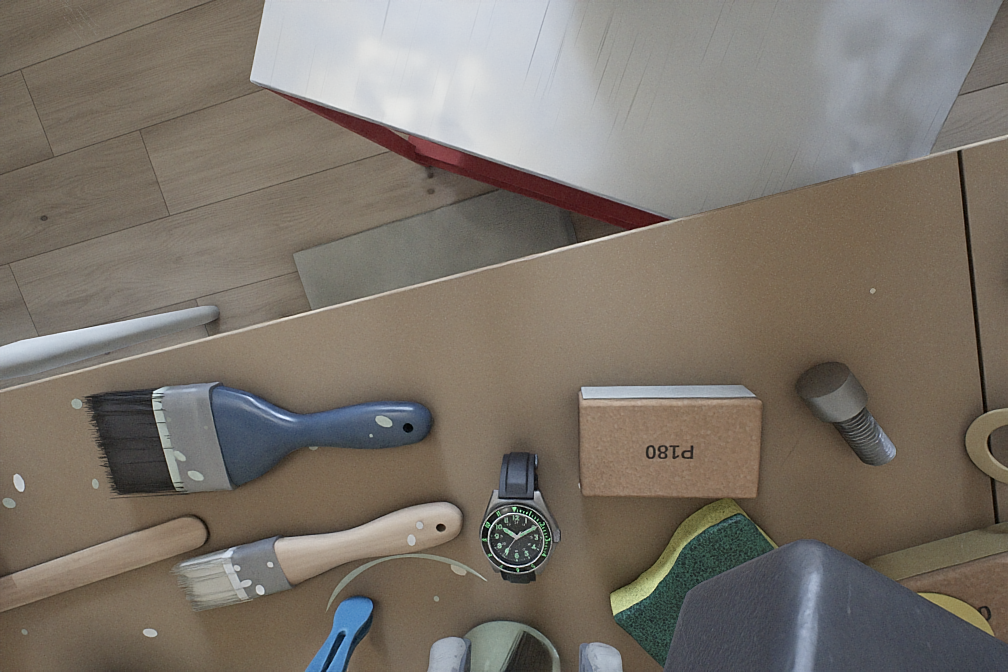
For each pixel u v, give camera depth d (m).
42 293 1.193
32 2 1.067
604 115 0.433
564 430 0.335
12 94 1.109
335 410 0.336
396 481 0.354
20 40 1.085
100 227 1.148
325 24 0.441
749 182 0.432
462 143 0.449
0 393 0.371
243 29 1.037
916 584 0.304
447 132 0.448
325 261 1.084
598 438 0.305
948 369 0.304
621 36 0.421
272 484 0.363
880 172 0.288
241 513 0.370
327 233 1.100
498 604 0.364
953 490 0.318
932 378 0.306
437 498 0.353
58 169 1.131
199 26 1.044
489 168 0.897
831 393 0.283
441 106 0.445
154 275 1.157
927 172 0.285
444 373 0.335
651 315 0.315
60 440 0.373
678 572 0.318
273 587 0.361
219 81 1.061
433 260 1.083
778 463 0.325
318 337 0.339
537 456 0.331
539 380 0.330
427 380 0.337
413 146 0.890
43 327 1.210
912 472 0.318
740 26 0.411
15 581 0.396
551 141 0.441
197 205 1.116
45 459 0.378
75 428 0.370
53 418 0.370
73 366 1.222
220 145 1.086
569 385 0.329
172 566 0.385
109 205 1.136
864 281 0.299
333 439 0.332
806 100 0.417
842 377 0.286
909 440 0.314
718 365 0.317
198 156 1.095
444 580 0.365
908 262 0.295
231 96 1.065
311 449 0.355
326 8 0.438
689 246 0.305
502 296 0.322
